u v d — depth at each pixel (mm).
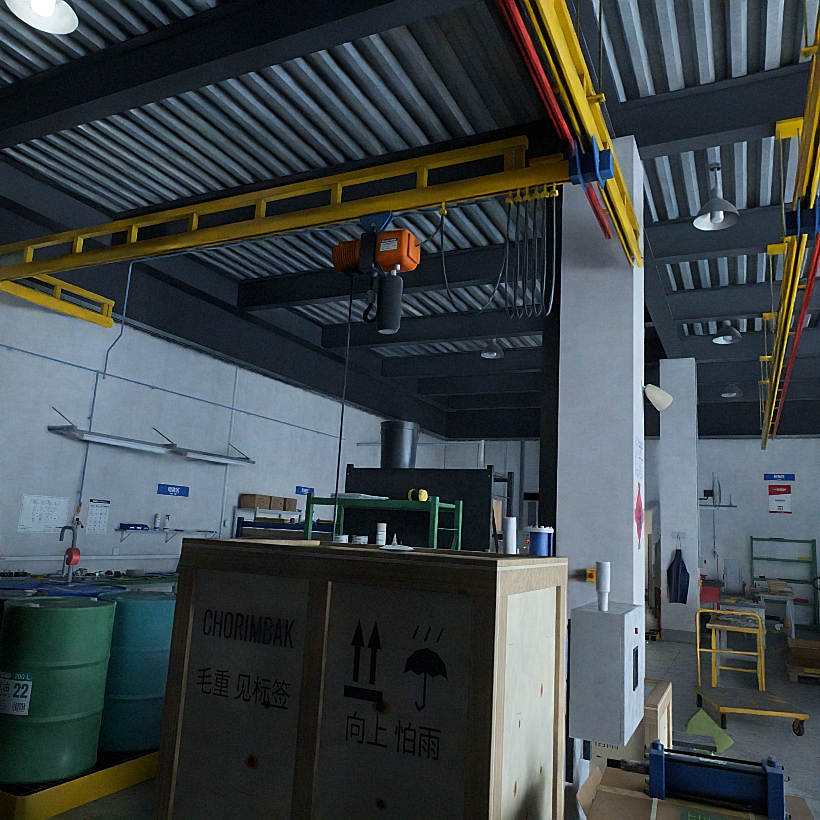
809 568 13995
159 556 9166
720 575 14683
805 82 5178
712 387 15148
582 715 2724
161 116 6274
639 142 5668
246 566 2152
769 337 11431
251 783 2025
